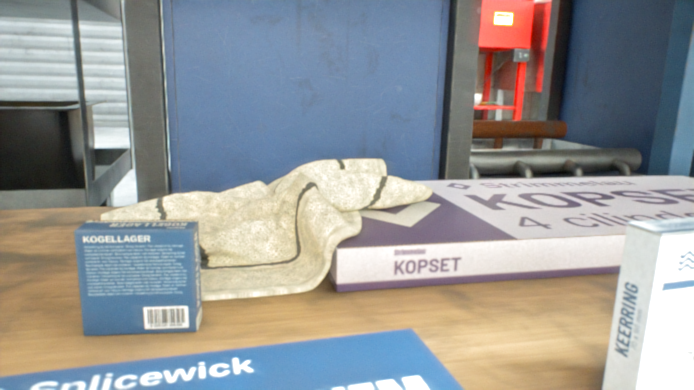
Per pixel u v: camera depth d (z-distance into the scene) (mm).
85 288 316
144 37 652
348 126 763
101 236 310
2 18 3139
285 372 217
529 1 3421
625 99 1264
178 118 702
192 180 725
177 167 716
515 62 3747
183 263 321
